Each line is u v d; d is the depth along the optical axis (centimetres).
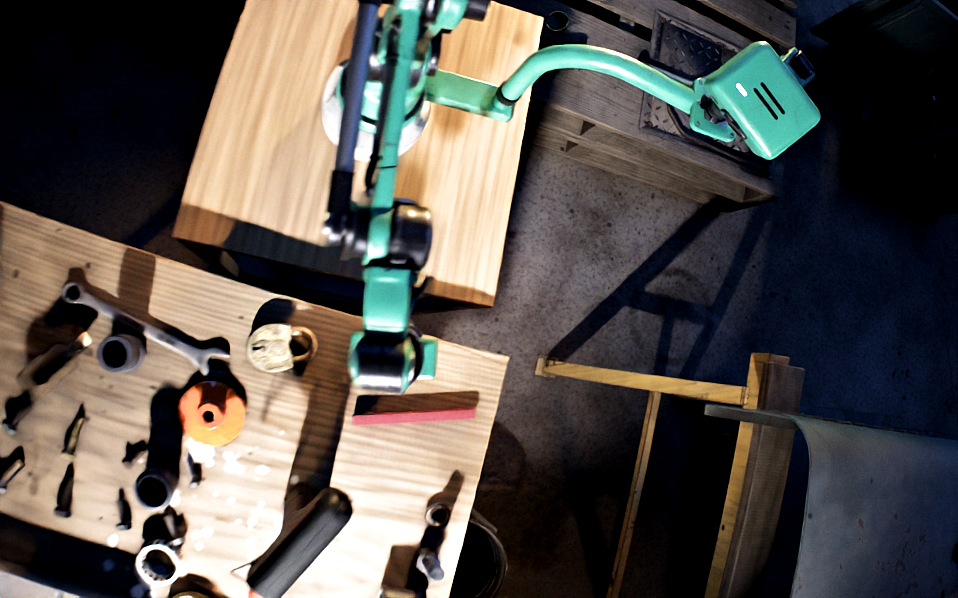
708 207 199.1
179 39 154.7
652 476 177.1
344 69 75.4
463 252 86.8
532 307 174.2
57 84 141.8
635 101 162.5
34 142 137.8
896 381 216.6
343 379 74.8
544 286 176.4
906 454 88.1
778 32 185.4
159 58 152.2
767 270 203.0
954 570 85.0
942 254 237.8
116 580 61.0
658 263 189.5
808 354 203.4
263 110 81.1
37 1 142.4
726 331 193.6
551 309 175.9
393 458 75.0
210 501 66.9
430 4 45.8
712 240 197.4
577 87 157.5
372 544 72.1
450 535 75.4
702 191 196.7
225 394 68.9
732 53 176.4
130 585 61.4
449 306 99.9
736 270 198.7
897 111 207.5
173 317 69.4
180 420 66.8
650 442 153.1
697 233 196.0
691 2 191.1
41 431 61.5
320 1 86.2
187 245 81.3
